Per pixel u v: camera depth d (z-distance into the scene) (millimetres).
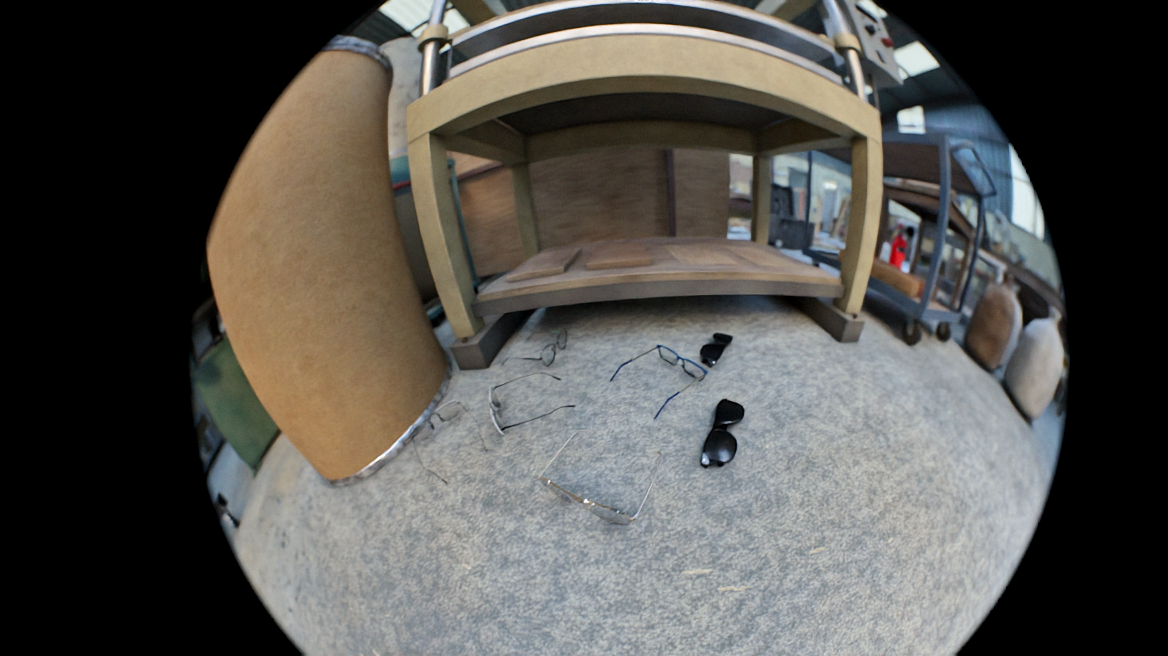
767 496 275
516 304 555
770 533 231
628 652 133
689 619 162
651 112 615
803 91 219
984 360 291
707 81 253
